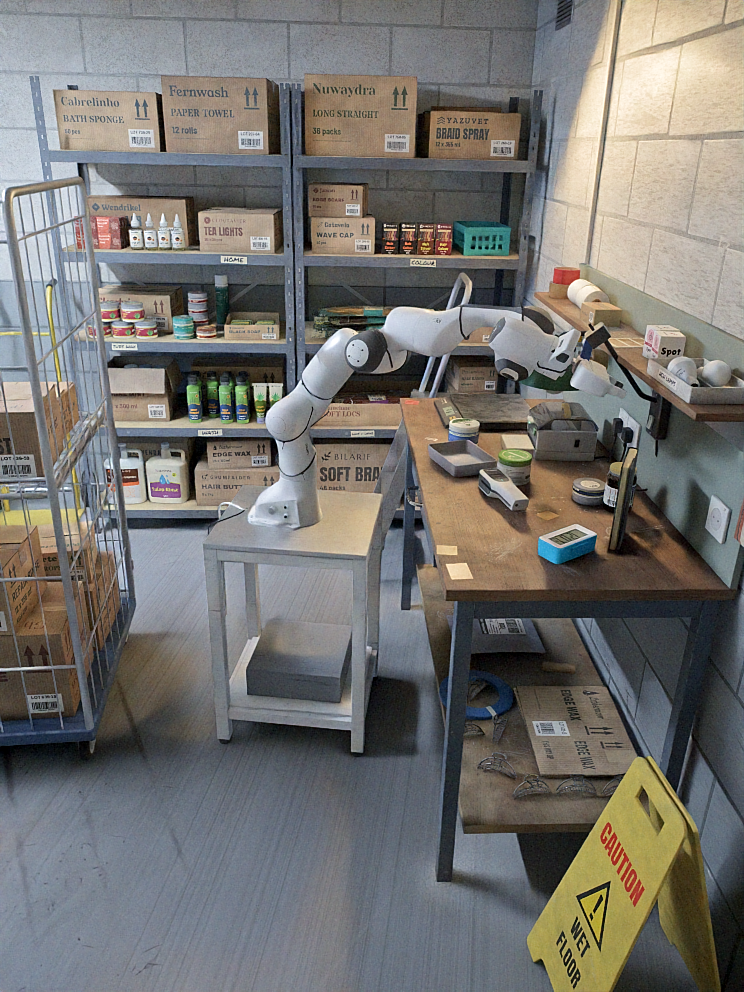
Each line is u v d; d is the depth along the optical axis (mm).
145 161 3177
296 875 2071
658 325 1935
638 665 2285
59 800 2288
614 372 2420
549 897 2027
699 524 1847
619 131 2448
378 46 3486
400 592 3398
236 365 3832
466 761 2189
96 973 1816
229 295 3896
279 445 2247
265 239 3358
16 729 2317
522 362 1781
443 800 1945
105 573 2735
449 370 3853
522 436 2493
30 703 2337
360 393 3994
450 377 3839
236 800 2303
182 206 3459
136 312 3474
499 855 2144
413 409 2823
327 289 3904
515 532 1934
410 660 2949
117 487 2802
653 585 1711
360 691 2369
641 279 2270
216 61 3481
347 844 2166
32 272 3811
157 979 1806
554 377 1774
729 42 1760
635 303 2249
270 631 2663
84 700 2278
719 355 1752
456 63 3526
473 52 3511
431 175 3712
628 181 2374
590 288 2419
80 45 3434
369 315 3524
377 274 3886
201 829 2203
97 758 2446
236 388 3648
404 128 3200
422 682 2830
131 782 2358
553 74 3210
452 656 1782
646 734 2222
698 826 1903
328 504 2482
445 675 2544
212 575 2262
